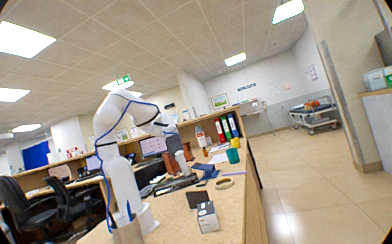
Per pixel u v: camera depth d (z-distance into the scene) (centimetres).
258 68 626.3
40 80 300.3
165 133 71.5
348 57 186.6
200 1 228.3
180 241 48.3
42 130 669.7
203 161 143.3
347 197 158.4
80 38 228.0
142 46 296.1
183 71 479.5
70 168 298.7
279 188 215.0
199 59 437.5
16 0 146.2
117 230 45.9
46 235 232.6
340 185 180.5
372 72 163.5
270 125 626.0
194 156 179.8
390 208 125.8
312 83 511.5
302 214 155.1
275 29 389.7
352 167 209.1
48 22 186.0
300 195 185.7
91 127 638.8
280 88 608.7
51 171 305.8
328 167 229.2
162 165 179.3
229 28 323.6
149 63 372.2
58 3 167.6
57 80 319.7
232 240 42.6
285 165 283.5
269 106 623.2
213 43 368.9
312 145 342.3
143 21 233.9
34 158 692.7
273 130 623.2
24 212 206.3
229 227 48.1
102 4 185.9
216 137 240.5
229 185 75.1
